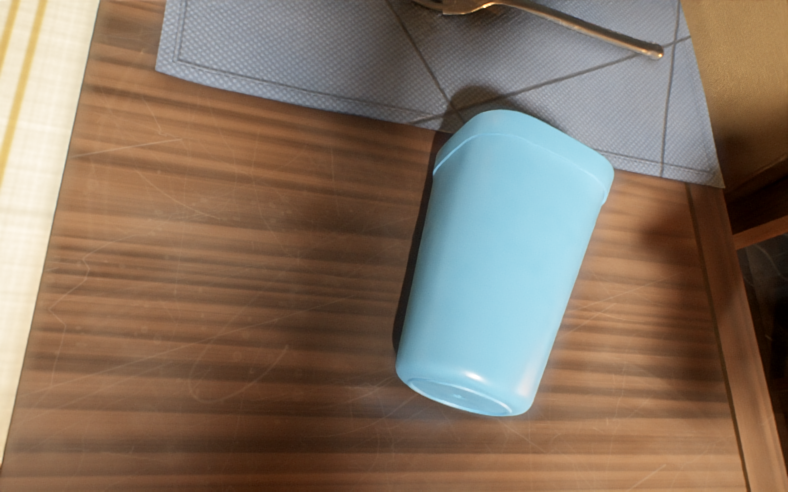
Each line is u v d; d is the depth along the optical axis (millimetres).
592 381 261
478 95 290
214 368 207
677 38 363
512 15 319
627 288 286
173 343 205
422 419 228
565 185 212
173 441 195
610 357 269
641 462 256
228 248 223
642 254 297
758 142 421
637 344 277
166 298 209
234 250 224
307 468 207
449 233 208
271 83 250
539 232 204
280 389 213
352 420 218
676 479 259
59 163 211
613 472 249
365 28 280
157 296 209
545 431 244
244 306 218
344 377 222
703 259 311
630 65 340
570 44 328
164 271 212
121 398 194
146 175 222
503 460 234
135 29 240
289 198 239
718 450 272
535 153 211
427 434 226
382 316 236
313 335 224
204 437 199
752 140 426
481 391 190
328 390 219
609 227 295
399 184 260
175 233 218
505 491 230
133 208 216
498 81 299
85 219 209
